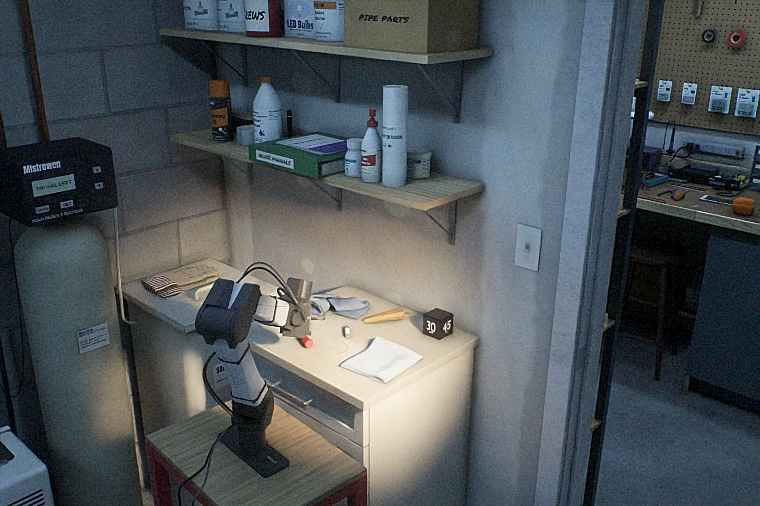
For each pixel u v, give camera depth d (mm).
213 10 2230
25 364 2334
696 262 3934
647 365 3715
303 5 1992
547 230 1813
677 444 3091
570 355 1841
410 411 1920
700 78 3652
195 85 2532
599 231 1752
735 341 3237
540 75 1715
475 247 1984
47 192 1903
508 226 1891
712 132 3703
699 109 3694
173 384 2399
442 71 1906
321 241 2427
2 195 1951
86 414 2170
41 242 1999
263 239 2651
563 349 1851
